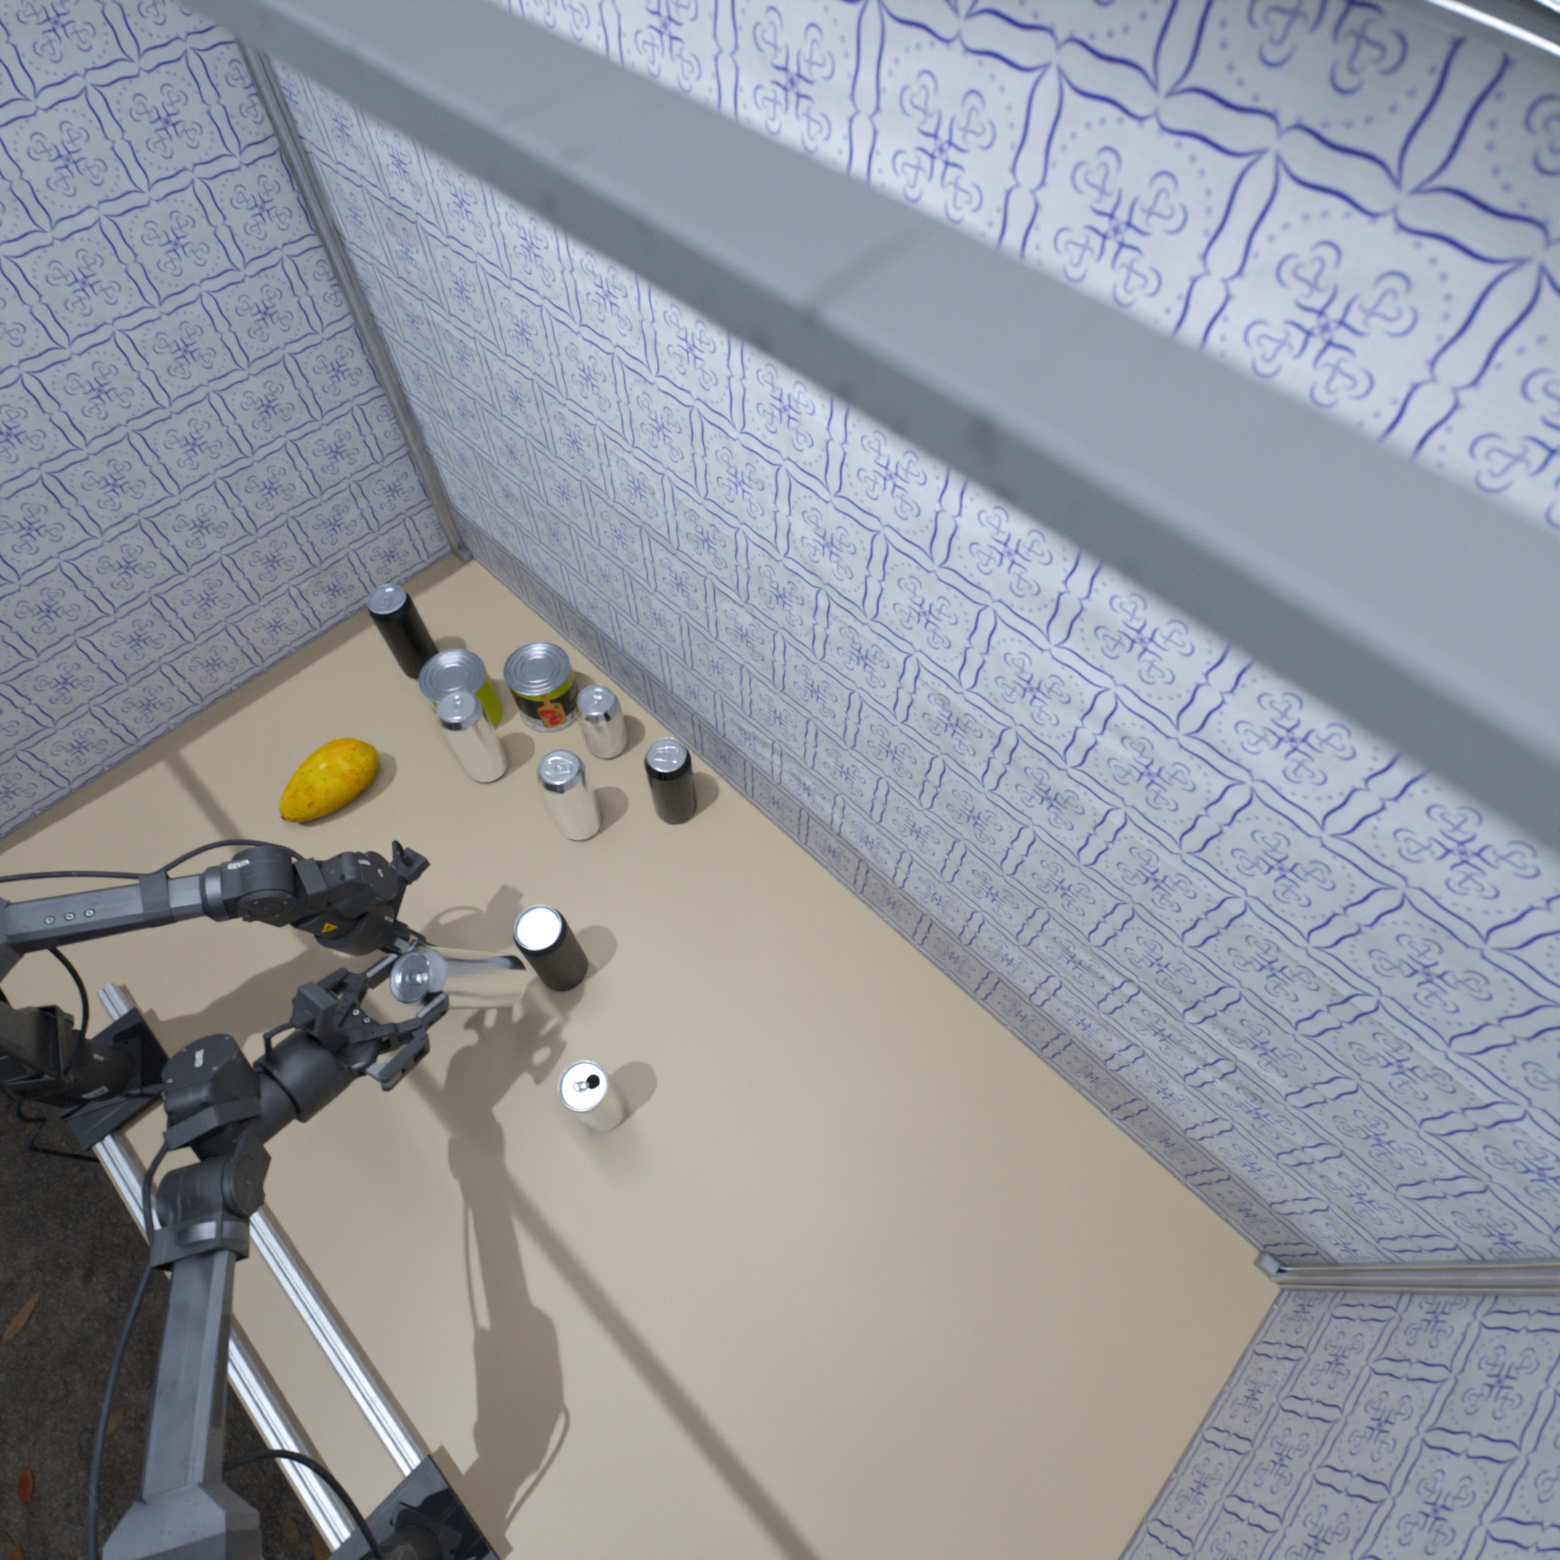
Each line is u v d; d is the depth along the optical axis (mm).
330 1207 1043
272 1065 775
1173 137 373
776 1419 942
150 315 1015
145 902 808
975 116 429
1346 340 375
